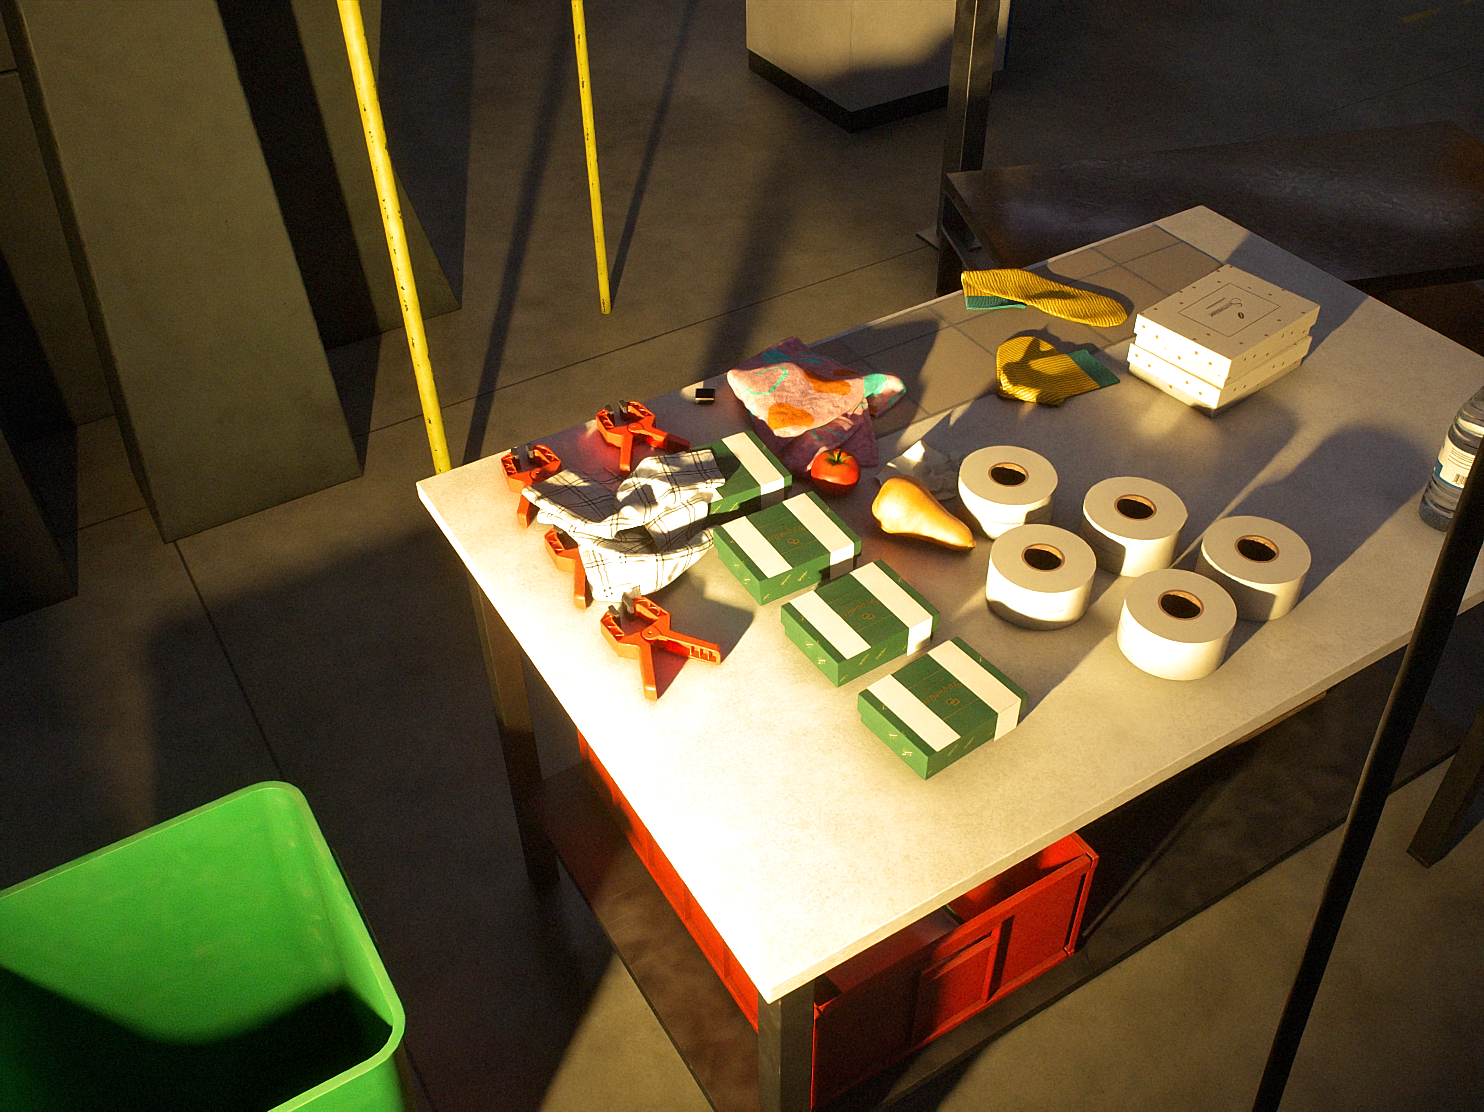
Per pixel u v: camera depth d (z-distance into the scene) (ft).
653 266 11.701
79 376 9.857
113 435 9.992
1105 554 4.915
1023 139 13.436
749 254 11.831
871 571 4.777
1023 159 13.112
